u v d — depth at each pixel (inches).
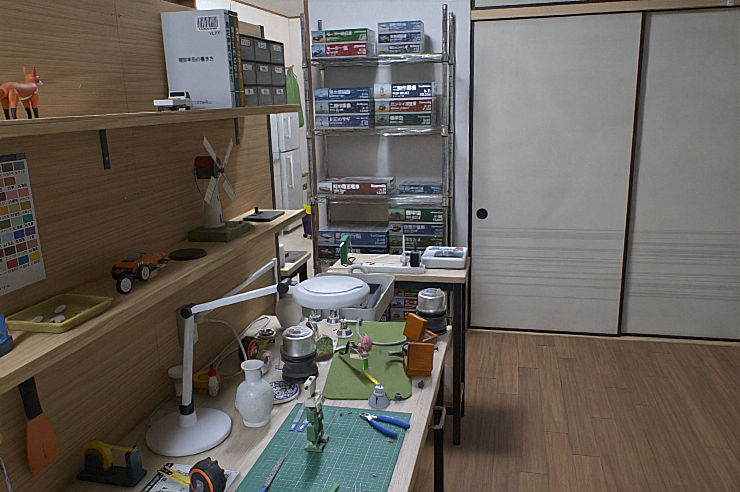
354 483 41.55
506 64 126.47
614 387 112.89
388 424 48.89
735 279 127.71
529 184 131.46
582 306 135.41
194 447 45.57
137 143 49.20
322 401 45.79
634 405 106.26
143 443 47.37
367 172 138.13
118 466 43.72
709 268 128.35
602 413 103.95
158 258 45.28
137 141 49.19
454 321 90.79
